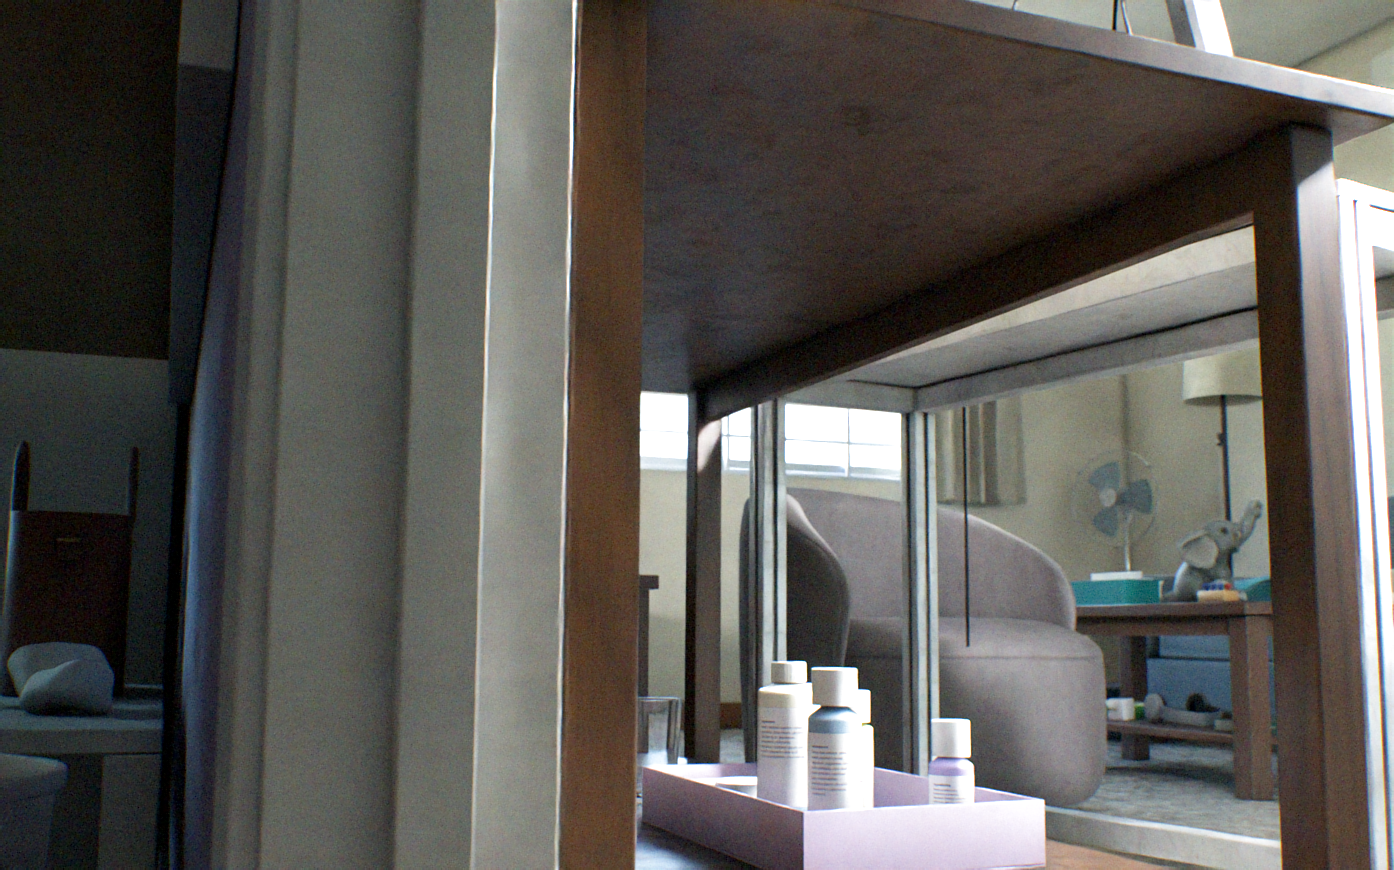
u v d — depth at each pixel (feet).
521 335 1.692
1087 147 3.171
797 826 3.097
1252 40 16.673
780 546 6.419
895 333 4.672
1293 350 2.945
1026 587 10.302
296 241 1.604
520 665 1.642
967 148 3.187
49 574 4.527
